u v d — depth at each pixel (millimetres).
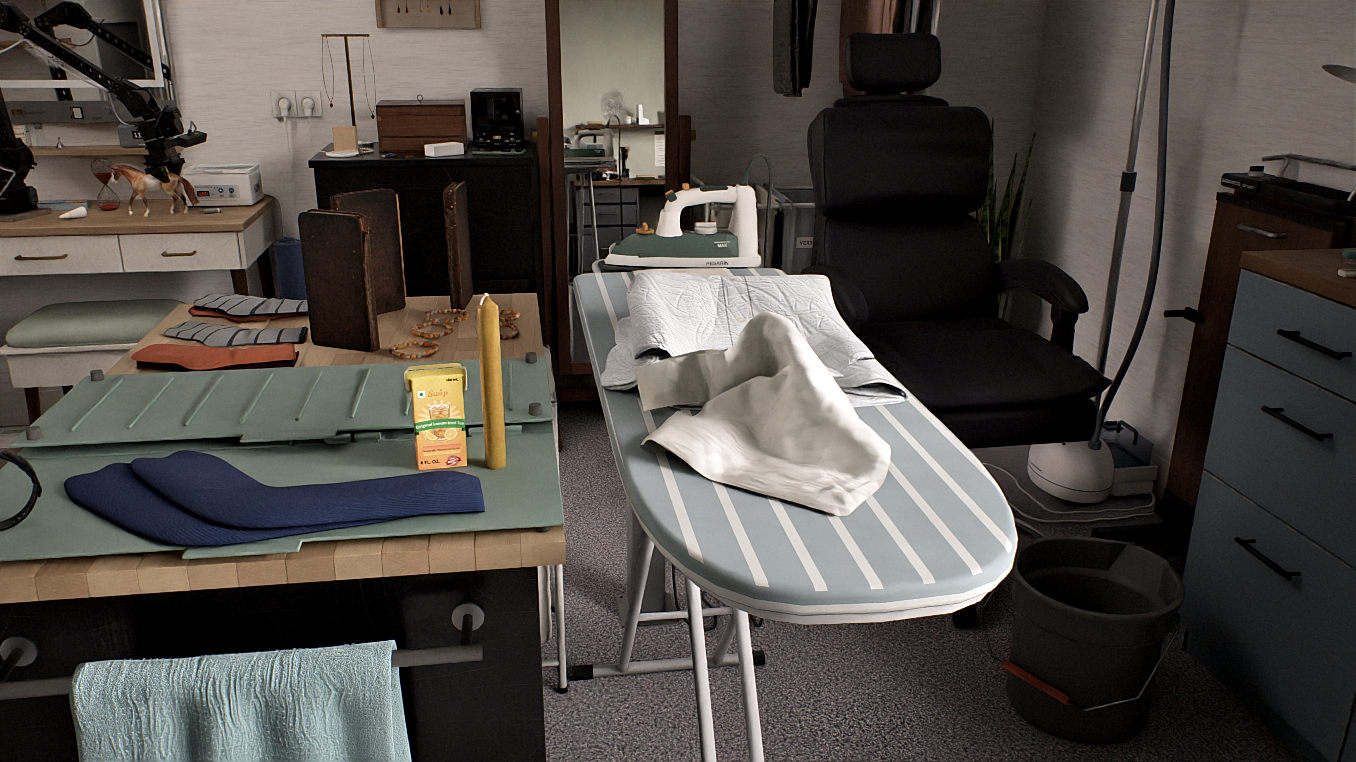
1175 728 2117
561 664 2186
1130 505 3066
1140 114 2805
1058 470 3048
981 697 2208
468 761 1111
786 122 3650
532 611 1062
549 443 1196
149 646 1012
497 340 1085
